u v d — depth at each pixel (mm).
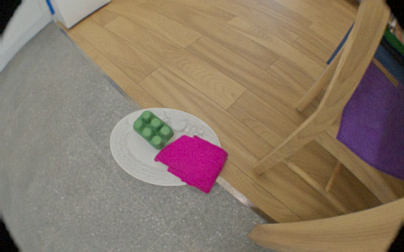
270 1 1342
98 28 1194
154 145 729
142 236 639
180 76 955
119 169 753
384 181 270
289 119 852
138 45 1071
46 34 1274
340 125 325
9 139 800
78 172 740
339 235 177
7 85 1020
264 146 797
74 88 944
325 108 307
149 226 658
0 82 1056
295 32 1149
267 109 874
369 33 157
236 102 889
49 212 644
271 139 810
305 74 976
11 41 1038
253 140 809
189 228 659
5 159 739
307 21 1236
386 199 295
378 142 301
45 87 964
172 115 815
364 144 306
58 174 730
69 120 854
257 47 1056
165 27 1143
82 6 1164
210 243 633
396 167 276
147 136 728
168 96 904
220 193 717
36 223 607
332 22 1282
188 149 769
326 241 195
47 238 584
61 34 1226
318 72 988
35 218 618
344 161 359
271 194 710
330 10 1399
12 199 638
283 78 956
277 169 753
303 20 1236
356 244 131
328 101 292
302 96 909
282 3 1342
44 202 662
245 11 1238
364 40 170
